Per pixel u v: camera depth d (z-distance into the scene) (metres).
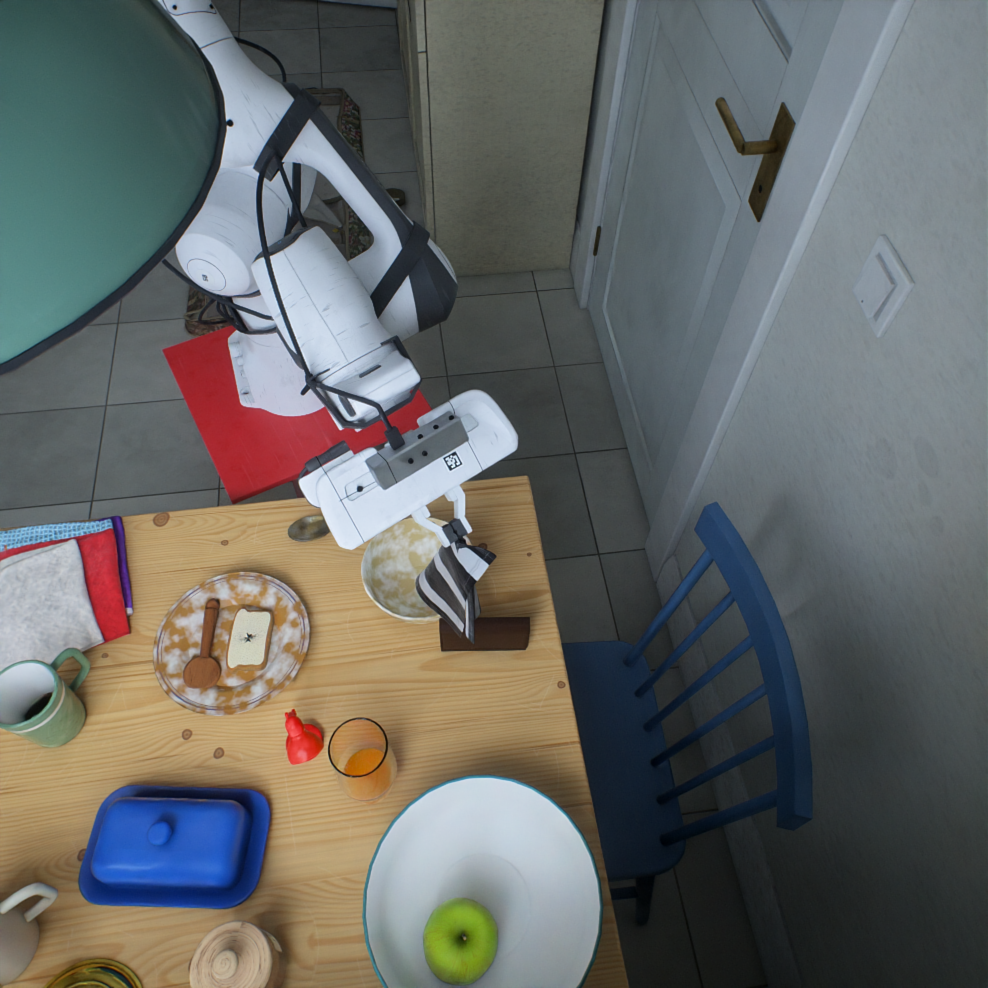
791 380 1.198
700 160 1.464
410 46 2.342
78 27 0.284
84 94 0.277
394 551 1.095
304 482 0.765
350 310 0.738
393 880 0.874
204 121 0.327
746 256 1.311
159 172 0.298
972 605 0.857
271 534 1.132
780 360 1.226
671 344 1.715
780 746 0.929
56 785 0.948
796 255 1.124
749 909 1.549
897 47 0.891
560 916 0.867
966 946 0.935
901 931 1.065
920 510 0.927
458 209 2.280
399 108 2.941
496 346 2.333
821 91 1.004
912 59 0.868
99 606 1.042
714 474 1.538
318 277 0.728
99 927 0.872
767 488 1.315
